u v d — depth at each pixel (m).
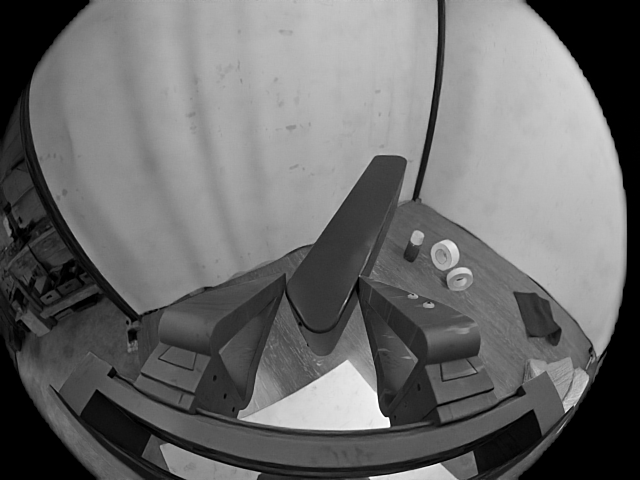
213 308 0.061
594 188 0.192
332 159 0.508
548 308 0.364
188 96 0.274
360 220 0.147
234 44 0.255
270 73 0.317
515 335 0.342
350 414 0.280
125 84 0.198
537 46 0.160
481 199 0.590
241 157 0.393
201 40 0.221
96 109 0.188
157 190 0.330
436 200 0.763
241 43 0.257
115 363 0.956
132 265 0.361
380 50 0.387
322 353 0.140
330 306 0.107
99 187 0.252
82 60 0.118
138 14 0.128
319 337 0.105
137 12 0.125
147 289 0.411
